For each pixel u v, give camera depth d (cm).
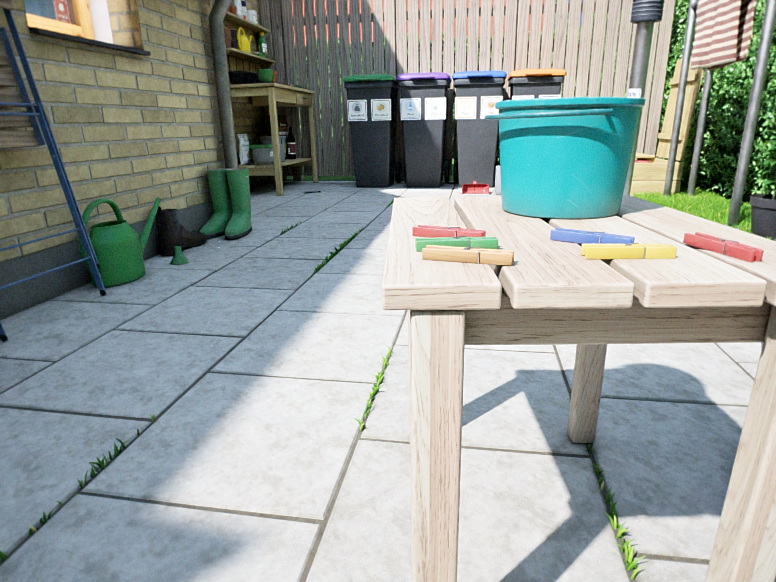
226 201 260.4
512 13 430.4
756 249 38.4
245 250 225.0
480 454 82.8
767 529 40.8
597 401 82.3
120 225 177.1
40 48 158.2
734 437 85.7
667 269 36.7
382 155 435.9
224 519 70.0
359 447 85.3
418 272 37.1
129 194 202.9
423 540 41.8
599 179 54.6
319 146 493.6
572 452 83.1
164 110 224.0
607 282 34.2
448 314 35.4
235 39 392.8
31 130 149.6
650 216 57.8
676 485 74.7
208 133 261.2
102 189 187.8
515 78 395.6
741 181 244.2
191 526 68.8
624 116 52.9
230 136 268.5
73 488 76.3
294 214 315.9
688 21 307.8
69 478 78.5
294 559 63.3
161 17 218.8
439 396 37.5
